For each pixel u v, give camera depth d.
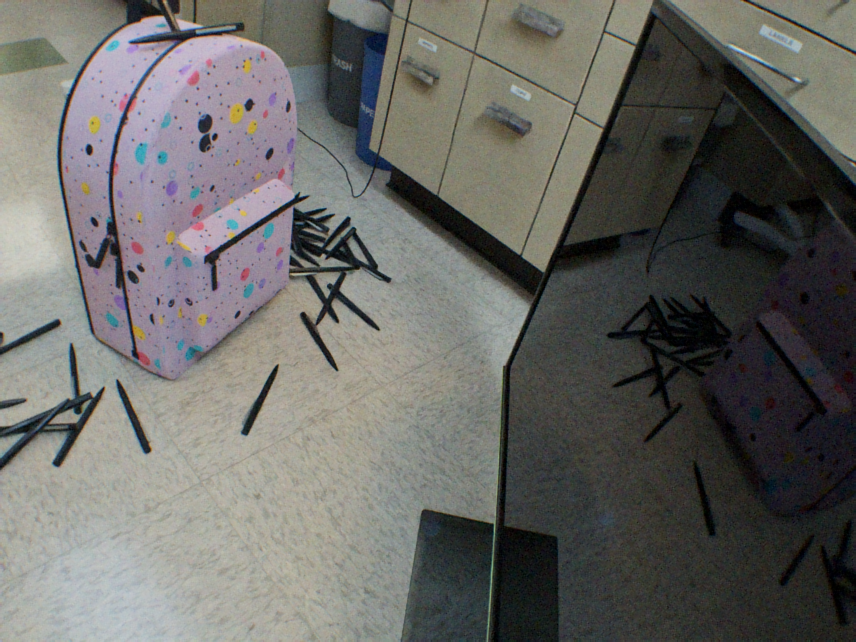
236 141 0.688
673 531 0.306
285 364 0.889
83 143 0.608
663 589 0.298
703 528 0.277
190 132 0.611
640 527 0.345
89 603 0.571
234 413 0.803
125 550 0.626
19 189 1.068
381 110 1.166
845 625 0.170
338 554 0.686
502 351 1.017
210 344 0.801
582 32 0.799
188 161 0.629
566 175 0.916
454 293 1.108
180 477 0.712
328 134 1.497
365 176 1.369
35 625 0.537
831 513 0.194
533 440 0.647
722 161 0.347
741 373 0.280
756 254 0.289
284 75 0.725
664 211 0.427
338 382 0.886
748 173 0.312
